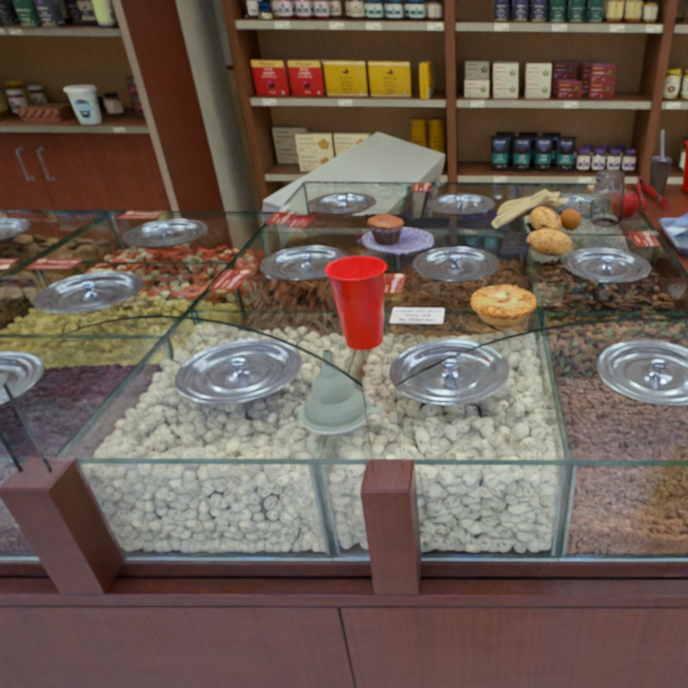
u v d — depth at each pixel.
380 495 0.701
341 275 0.960
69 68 2.812
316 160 3.250
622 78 3.256
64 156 2.619
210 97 3.031
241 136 3.424
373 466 0.732
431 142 3.212
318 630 0.853
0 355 0.948
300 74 3.032
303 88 3.069
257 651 0.882
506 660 0.899
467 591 0.816
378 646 0.877
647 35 3.131
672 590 0.821
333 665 0.904
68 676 0.918
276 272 1.256
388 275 1.227
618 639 0.870
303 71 3.024
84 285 1.132
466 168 3.357
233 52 2.897
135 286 1.169
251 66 3.047
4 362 0.941
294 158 3.402
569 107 3.045
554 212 1.413
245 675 0.919
